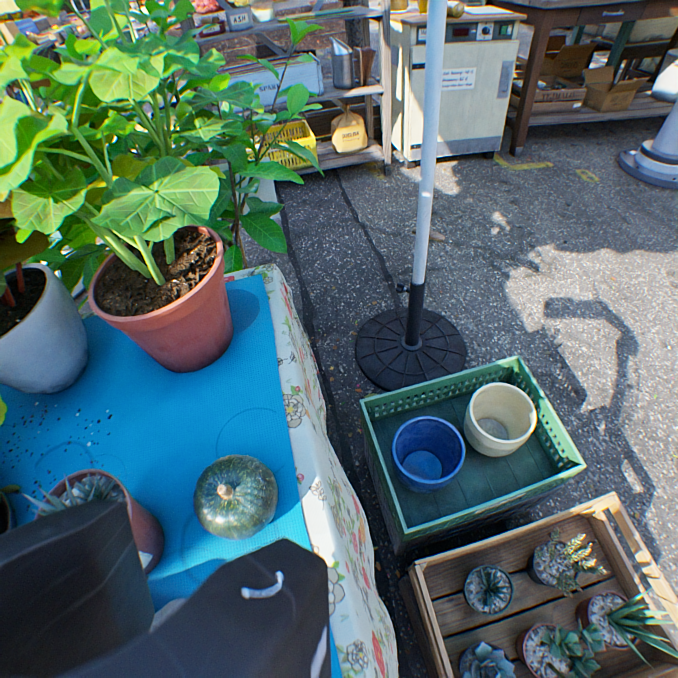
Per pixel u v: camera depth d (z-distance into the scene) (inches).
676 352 47.46
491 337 52.32
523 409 31.94
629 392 44.67
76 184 8.48
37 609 3.42
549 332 51.89
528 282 58.23
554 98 78.92
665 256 59.90
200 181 8.08
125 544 4.92
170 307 12.58
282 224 73.13
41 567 3.49
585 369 47.57
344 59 63.19
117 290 13.76
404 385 47.73
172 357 15.26
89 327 19.26
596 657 22.56
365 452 42.16
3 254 11.86
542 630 21.93
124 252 12.40
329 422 46.80
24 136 6.69
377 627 12.98
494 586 23.58
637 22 91.93
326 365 51.99
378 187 78.75
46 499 10.21
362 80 66.82
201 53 63.02
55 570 3.64
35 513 13.06
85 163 9.87
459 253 63.62
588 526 28.15
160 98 10.36
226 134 17.43
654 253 60.57
